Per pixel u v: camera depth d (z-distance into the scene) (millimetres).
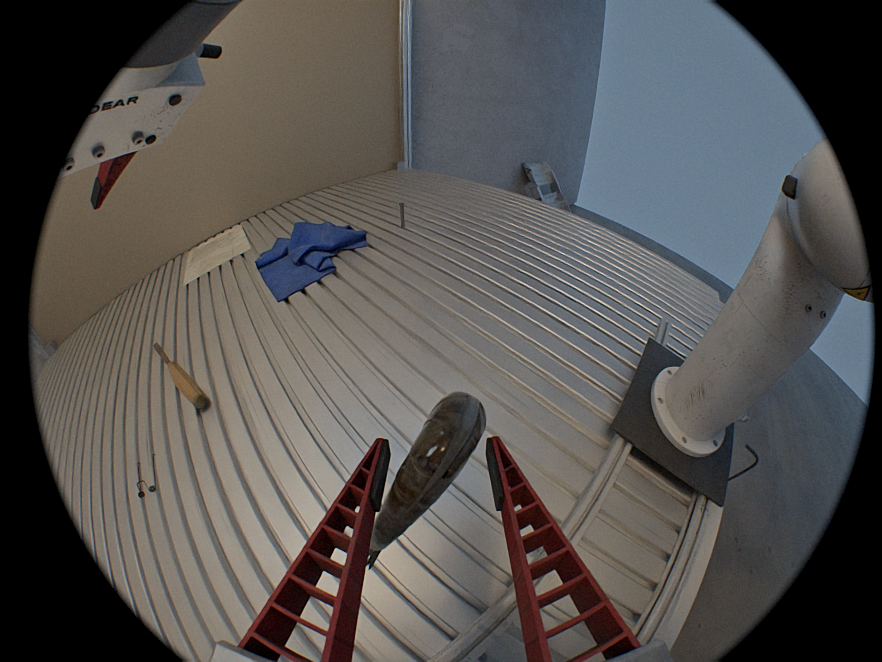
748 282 136
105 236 340
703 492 171
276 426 264
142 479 161
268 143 640
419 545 184
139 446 188
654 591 128
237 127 526
